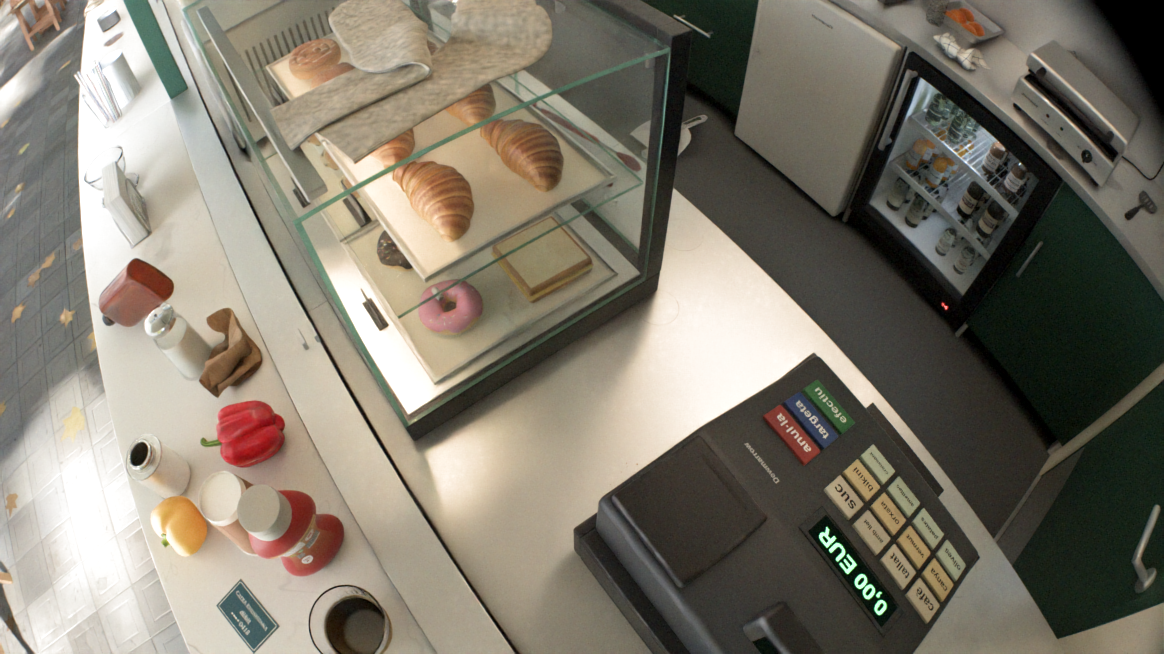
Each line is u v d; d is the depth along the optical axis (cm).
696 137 238.1
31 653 157.3
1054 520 123.2
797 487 61.4
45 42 420.1
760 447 63.4
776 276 206.1
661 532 57.7
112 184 92.6
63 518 180.4
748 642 53.8
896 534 60.5
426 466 84.5
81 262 236.2
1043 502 143.3
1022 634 67.3
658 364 89.3
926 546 60.4
